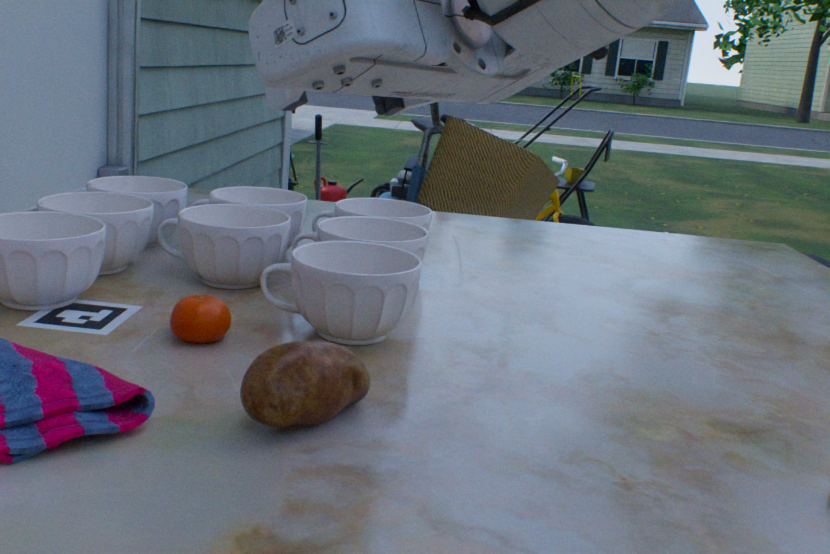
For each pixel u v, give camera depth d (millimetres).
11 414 495
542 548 437
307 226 1169
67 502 443
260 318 763
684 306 922
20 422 493
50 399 513
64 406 507
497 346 741
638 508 485
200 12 2275
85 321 717
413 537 437
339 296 681
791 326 879
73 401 515
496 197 1815
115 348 662
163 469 484
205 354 665
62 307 747
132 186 1041
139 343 677
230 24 2567
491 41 429
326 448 526
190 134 2294
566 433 577
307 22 361
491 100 516
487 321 810
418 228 880
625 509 483
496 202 1815
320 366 542
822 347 816
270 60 376
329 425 559
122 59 1314
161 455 500
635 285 995
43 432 491
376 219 908
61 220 803
